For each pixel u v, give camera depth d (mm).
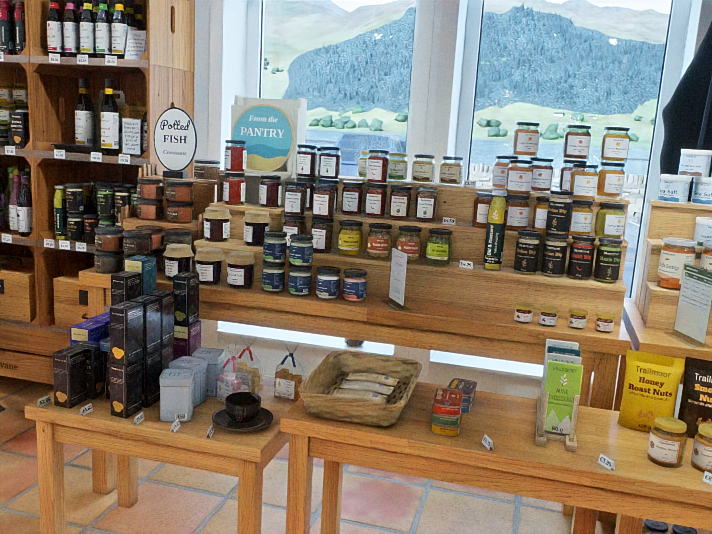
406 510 2234
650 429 1589
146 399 1753
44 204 2743
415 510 2237
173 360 1791
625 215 1883
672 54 2543
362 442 1514
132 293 1865
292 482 1600
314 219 2003
